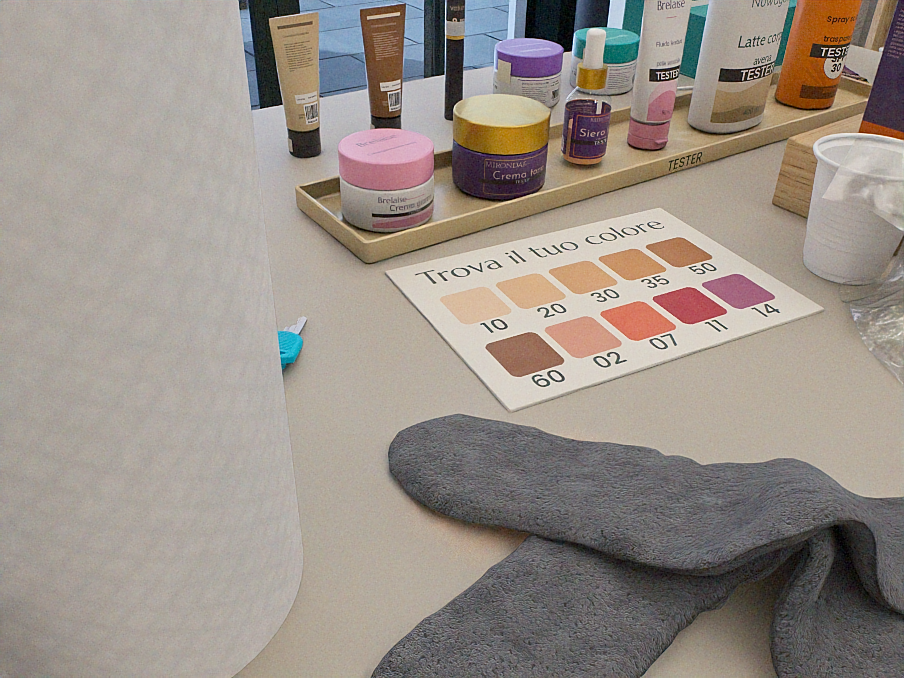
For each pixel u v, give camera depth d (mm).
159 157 185
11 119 162
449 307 474
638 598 302
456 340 447
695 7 843
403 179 524
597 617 294
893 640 290
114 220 183
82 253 182
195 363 216
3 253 174
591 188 598
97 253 184
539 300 482
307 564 322
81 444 205
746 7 647
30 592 228
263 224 243
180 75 183
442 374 425
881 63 537
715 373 431
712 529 307
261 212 239
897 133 544
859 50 947
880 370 436
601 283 500
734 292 495
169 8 176
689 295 491
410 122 724
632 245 541
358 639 295
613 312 473
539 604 298
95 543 223
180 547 239
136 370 203
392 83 658
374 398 408
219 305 217
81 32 162
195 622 257
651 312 474
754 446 385
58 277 181
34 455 202
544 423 395
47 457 204
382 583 316
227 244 214
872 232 483
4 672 251
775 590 317
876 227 480
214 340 219
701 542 302
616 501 328
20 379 190
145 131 180
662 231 558
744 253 539
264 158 652
